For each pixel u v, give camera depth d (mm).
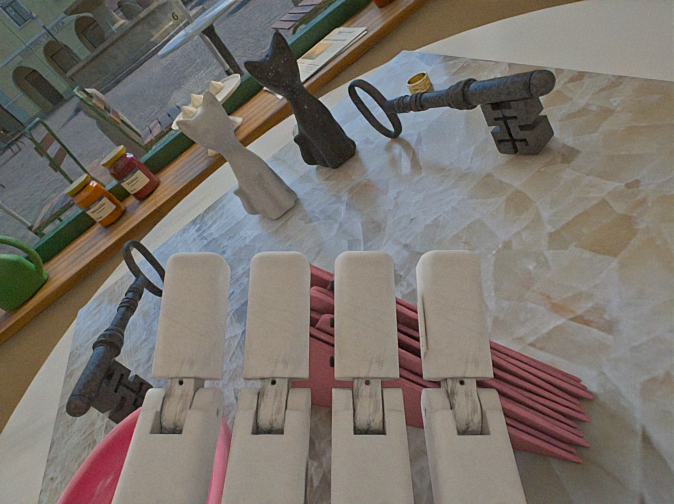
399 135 356
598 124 248
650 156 214
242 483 77
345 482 77
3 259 1154
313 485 194
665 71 250
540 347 181
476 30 422
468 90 259
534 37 354
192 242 444
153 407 88
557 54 320
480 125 309
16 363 1219
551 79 219
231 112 1363
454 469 78
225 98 1106
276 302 94
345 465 79
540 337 183
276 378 91
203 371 90
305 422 86
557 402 156
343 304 94
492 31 402
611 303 177
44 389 407
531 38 356
